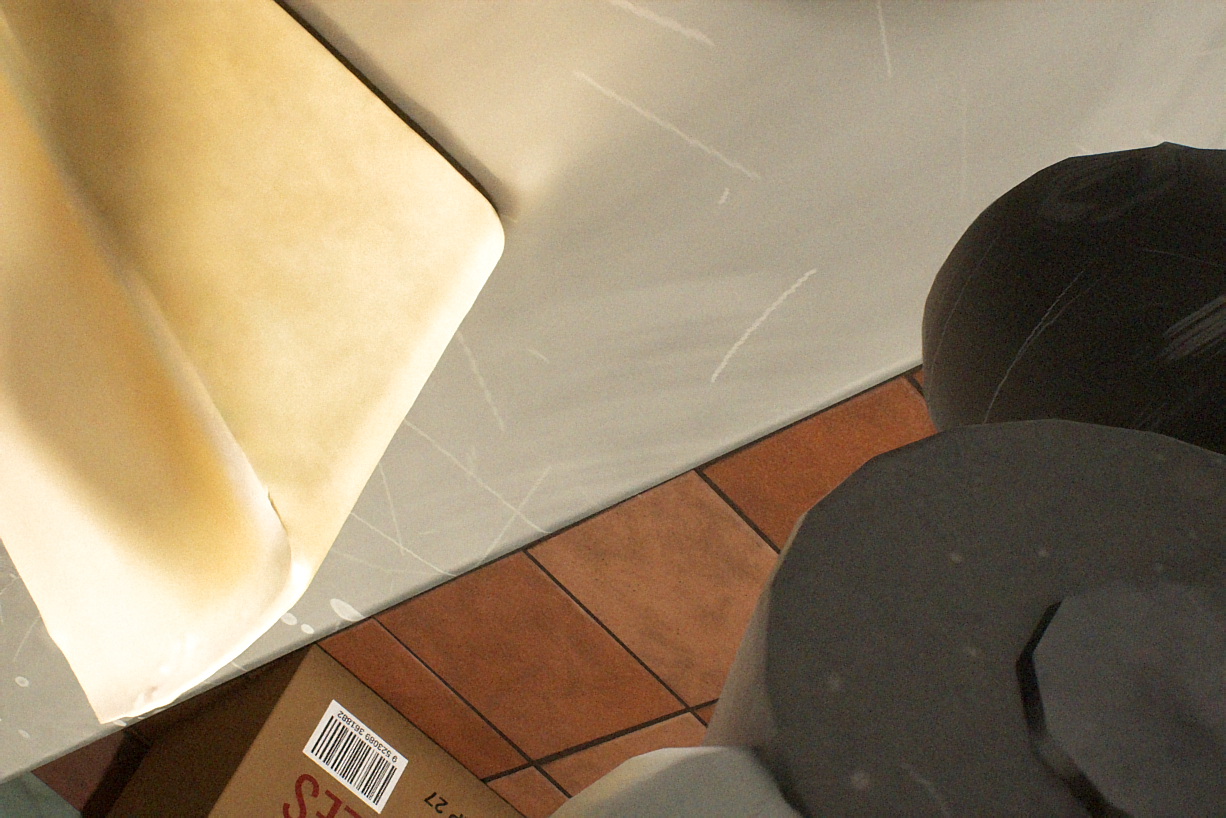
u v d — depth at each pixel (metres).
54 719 0.380
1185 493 0.063
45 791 2.117
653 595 1.746
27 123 0.223
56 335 0.236
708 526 1.665
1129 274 0.127
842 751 0.053
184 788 1.957
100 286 0.225
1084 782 0.054
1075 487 0.062
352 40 0.248
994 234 0.134
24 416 0.250
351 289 0.237
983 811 0.053
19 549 0.265
